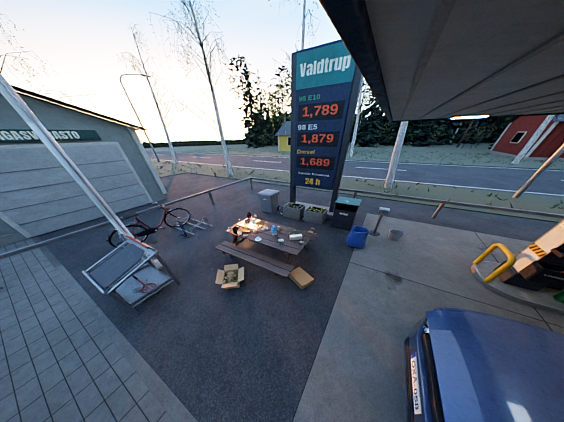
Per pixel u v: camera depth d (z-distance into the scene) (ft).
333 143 12.224
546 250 7.079
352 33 1.288
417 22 1.306
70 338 6.723
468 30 1.425
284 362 5.879
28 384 5.482
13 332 6.976
